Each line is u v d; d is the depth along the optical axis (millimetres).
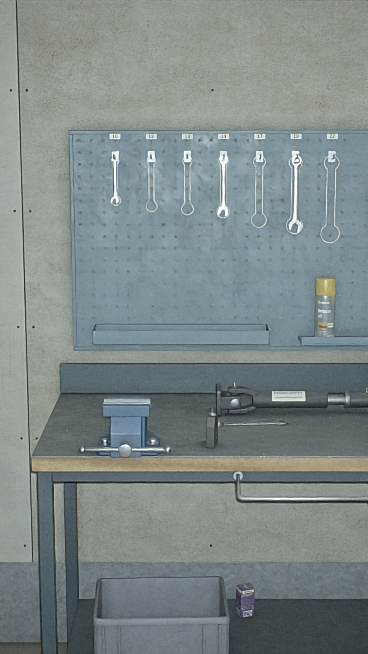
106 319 3616
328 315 3488
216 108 3485
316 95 3476
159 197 3509
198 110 3486
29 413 3677
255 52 3451
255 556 3772
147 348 3601
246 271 3584
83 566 3779
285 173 3493
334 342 3475
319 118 3490
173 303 3574
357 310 3577
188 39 3444
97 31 3441
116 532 3757
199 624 3227
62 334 3626
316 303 3499
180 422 3299
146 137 3473
